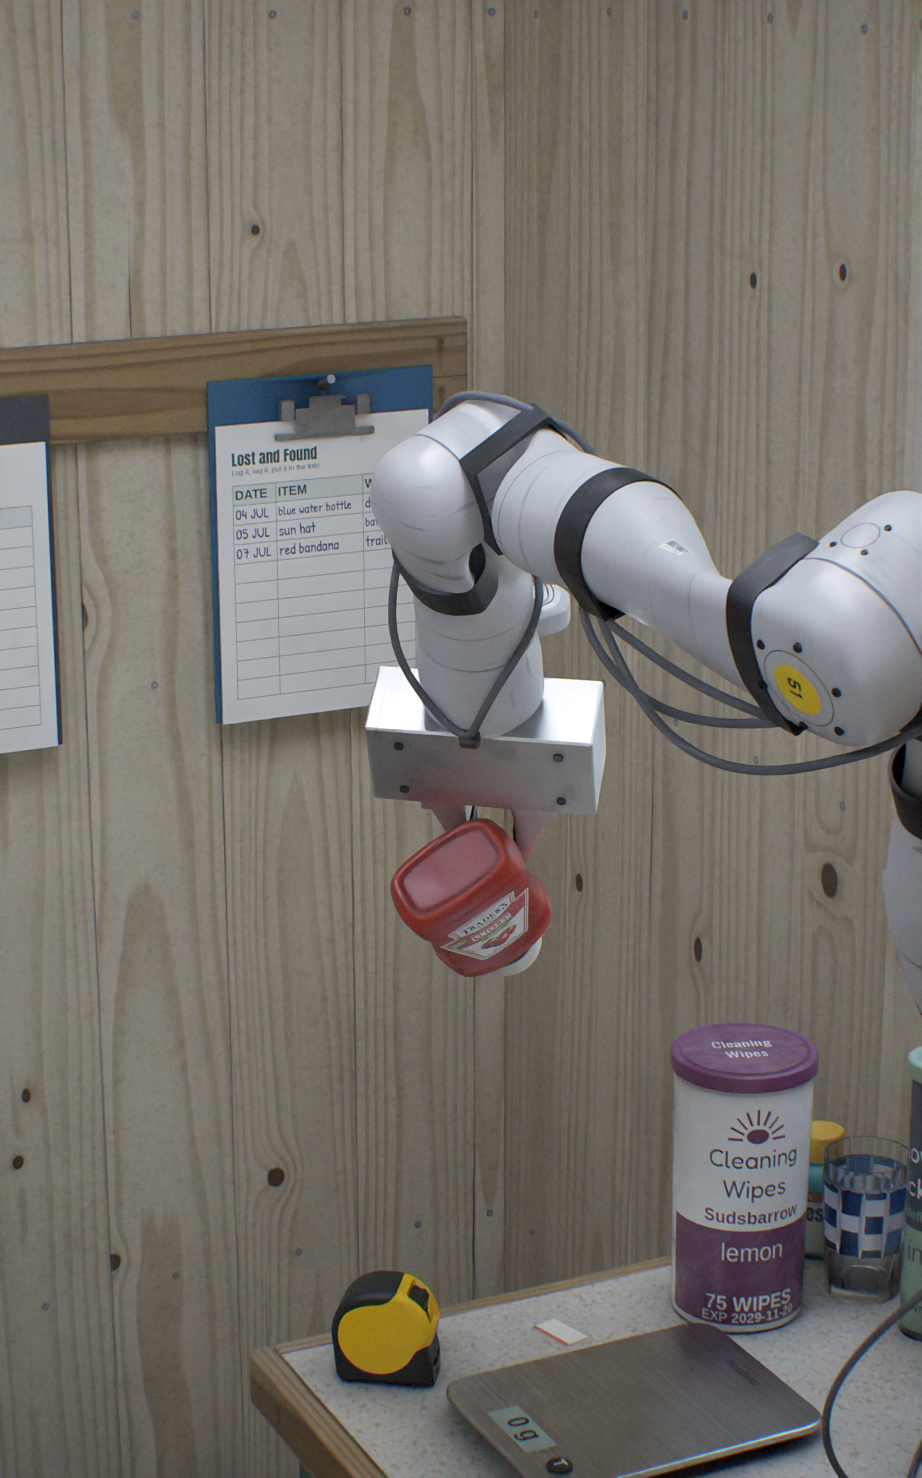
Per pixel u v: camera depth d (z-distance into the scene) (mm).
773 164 2221
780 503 2276
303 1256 2852
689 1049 2027
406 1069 2849
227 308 2566
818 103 2150
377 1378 1966
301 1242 2847
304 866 2742
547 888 2759
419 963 2825
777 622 1288
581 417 2573
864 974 2246
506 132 2639
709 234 2325
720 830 2432
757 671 1319
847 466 2179
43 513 2498
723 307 2322
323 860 2749
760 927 2389
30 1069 2670
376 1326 1954
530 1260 2901
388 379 2613
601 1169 2724
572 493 1437
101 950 2671
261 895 2730
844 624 1267
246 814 2701
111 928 2670
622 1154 2679
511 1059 2884
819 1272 2130
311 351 2591
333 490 2614
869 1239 2059
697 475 2393
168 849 2675
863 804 2218
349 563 2640
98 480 2554
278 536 2602
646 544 1383
